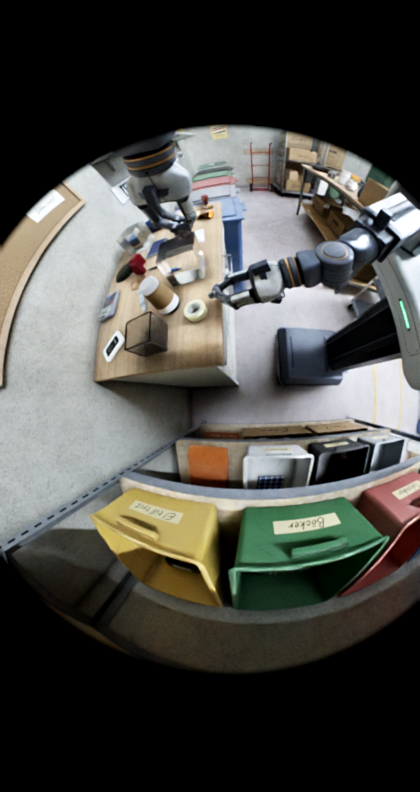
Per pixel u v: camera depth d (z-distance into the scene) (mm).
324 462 663
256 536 193
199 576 264
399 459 441
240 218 384
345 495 254
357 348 541
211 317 301
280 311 1155
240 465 734
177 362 317
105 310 331
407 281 94
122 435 505
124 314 337
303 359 914
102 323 354
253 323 1198
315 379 928
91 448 342
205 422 1299
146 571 230
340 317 1065
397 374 978
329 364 855
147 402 697
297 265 148
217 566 211
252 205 1032
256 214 1053
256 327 1197
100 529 176
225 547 309
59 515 110
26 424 129
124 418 526
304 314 1124
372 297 957
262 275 176
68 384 269
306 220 950
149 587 188
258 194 968
